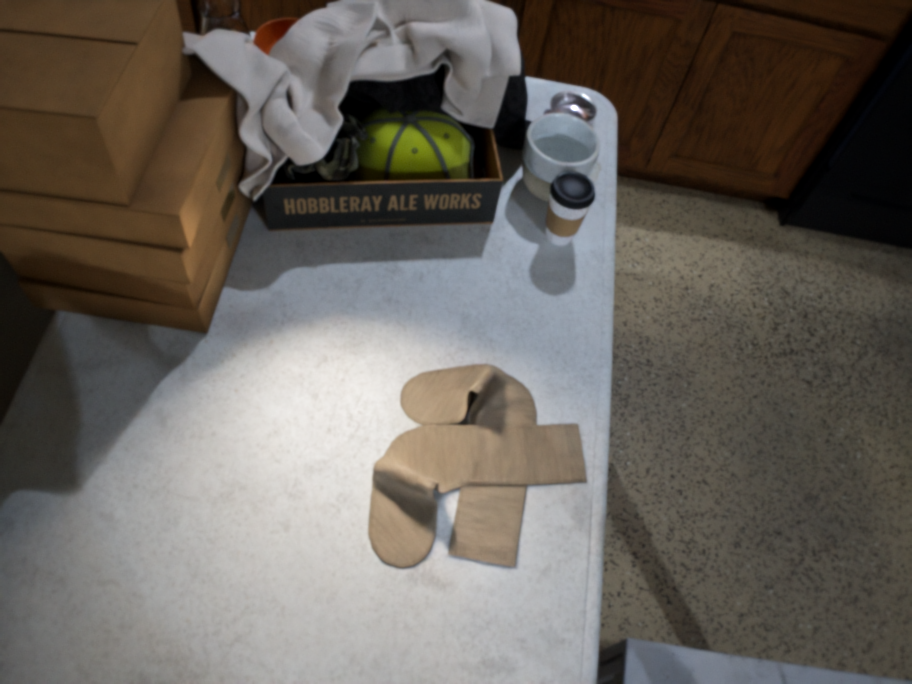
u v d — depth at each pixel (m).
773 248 2.137
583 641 0.805
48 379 0.892
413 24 0.985
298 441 0.890
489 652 0.788
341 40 0.960
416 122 1.023
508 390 0.956
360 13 0.987
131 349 0.927
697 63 1.729
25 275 0.892
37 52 0.678
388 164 1.016
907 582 1.642
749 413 1.835
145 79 0.733
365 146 1.024
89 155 0.687
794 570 1.632
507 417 0.936
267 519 0.837
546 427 0.934
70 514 0.810
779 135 1.894
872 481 1.772
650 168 2.048
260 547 0.819
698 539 1.648
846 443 1.821
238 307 0.978
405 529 0.847
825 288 2.081
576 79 1.828
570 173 1.023
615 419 1.785
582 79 1.826
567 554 0.855
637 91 1.836
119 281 0.869
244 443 0.881
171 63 0.793
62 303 0.925
